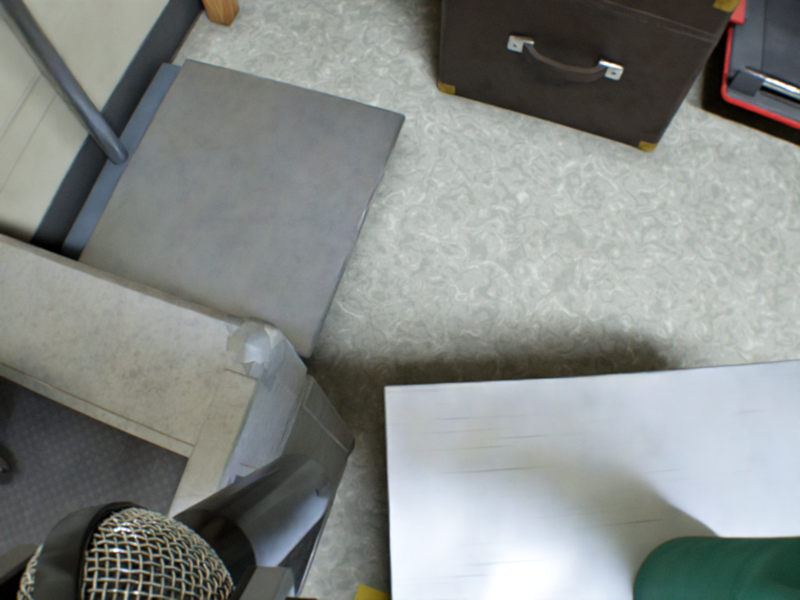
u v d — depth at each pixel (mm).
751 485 516
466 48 1026
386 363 1007
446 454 535
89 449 367
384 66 1183
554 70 947
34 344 388
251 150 1063
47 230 1013
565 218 1075
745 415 535
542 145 1120
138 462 364
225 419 369
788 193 1080
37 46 785
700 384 546
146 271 1001
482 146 1123
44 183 974
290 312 973
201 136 1076
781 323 1005
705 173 1096
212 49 1211
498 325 1021
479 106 1149
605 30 886
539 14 903
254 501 147
